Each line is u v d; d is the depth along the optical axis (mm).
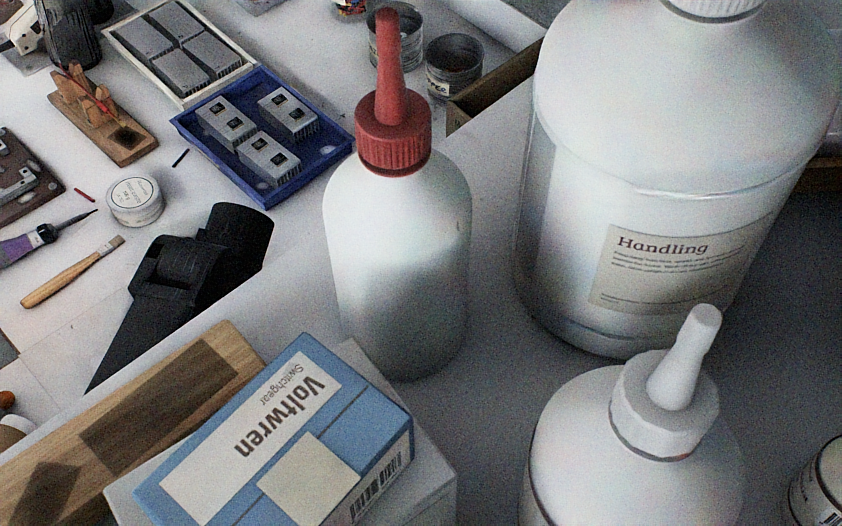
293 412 293
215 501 276
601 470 289
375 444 286
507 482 401
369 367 342
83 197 1269
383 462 290
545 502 309
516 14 1376
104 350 1117
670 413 263
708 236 346
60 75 1318
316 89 1395
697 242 348
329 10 1509
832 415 419
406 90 310
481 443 413
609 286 383
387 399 295
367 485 290
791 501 379
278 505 275
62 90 1335
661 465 281
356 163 349
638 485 284
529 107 545
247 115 1357
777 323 448
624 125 317
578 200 353
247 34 1476
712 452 291
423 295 367
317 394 297
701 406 265
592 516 291
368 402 295
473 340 446
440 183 345
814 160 464
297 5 1519
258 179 1278
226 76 1372
